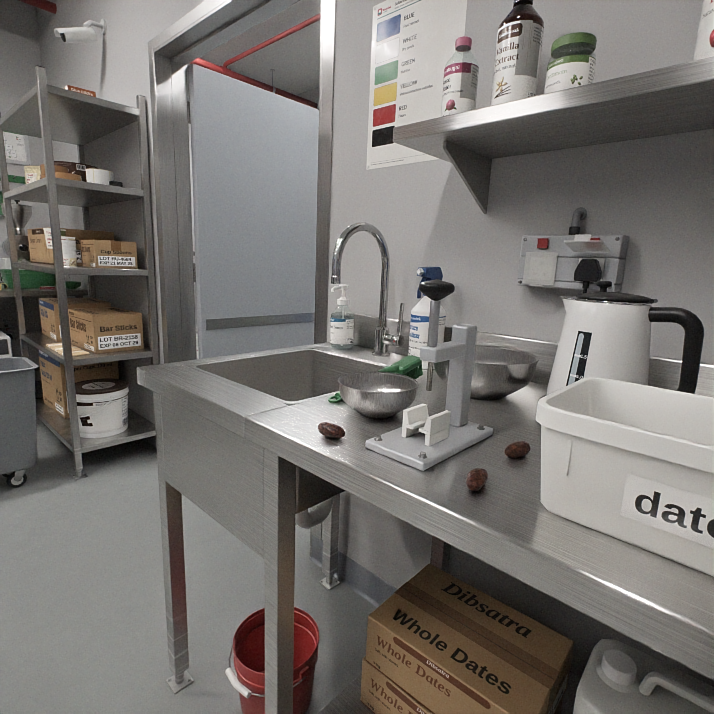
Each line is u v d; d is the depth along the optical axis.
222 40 1.965
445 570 1.253
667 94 0.645
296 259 2.864
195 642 1.349
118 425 2.475
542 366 1.023
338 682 1.239
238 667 1.091
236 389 0.890
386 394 0.708
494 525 0.454
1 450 2.067
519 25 0.854
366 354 1.290
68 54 2.897
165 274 2.332
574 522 0.465
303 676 1.077
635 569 0.395
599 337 0.712
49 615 1.427
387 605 0.934
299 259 2.882
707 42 0.655
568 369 0.749
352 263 1.416
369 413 0.736
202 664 1.277
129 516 1.984
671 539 0.399
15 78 3.213
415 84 1.180
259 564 1.706
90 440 2.381
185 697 1.179
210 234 2.415
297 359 1.312
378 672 0.905
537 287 1.030
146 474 2.371
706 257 0.815
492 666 0.801
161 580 1.601
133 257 2.379
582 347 0.729
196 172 2.303
